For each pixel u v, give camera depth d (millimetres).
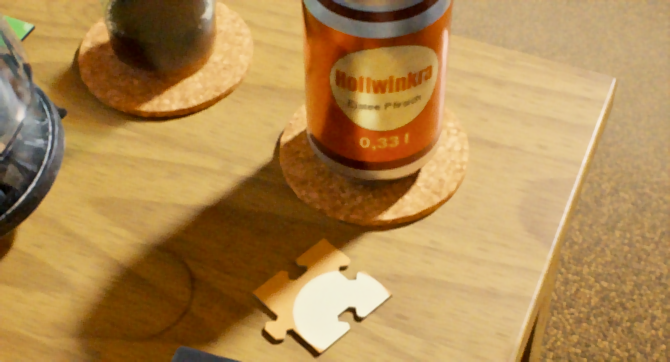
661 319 1050
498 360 504
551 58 1279
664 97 1237
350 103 517
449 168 571
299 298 525
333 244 548
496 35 1306
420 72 508
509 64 627
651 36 1300
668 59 1275
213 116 605
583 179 582
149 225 557
